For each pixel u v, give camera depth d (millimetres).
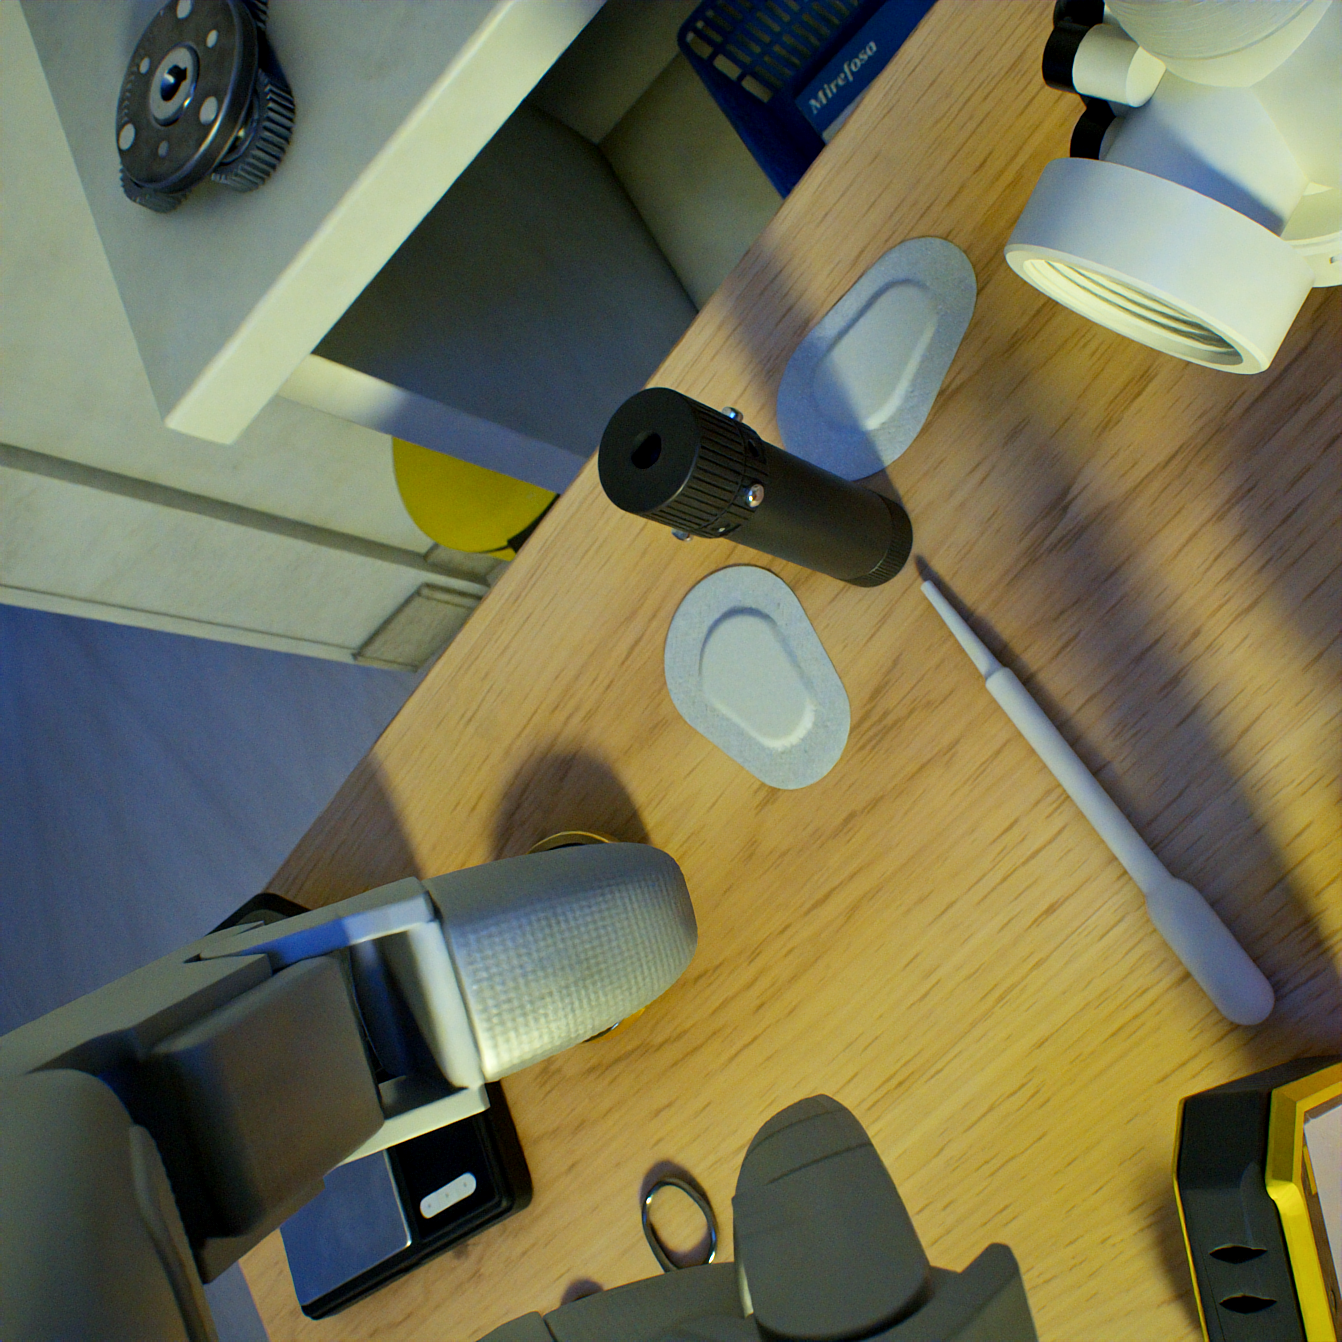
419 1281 501
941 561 415
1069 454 395
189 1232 134
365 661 1733
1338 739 343
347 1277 500
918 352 428
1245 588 362
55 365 1228
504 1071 162
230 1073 133
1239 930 351
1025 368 407
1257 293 260
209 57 567
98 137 661
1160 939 362
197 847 2033
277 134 564
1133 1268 355
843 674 430
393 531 1619
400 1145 497
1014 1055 381
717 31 1088
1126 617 379
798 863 430
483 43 508
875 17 1093
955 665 408
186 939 2019
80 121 673
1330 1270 242
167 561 1449
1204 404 374
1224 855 356
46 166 1074
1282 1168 237
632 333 1024
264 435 1406
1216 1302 236
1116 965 368
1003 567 403
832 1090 413
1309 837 344
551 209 1067
